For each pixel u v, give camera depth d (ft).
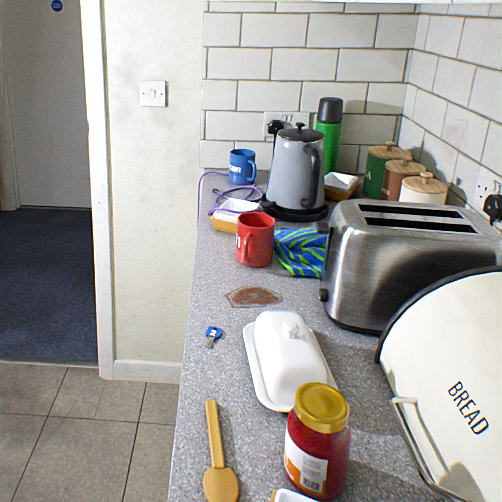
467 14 3.817
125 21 4.977
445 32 4.164
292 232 3.689
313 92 5.039
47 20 10.188
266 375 2.323
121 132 5.357
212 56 5.006
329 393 1.889
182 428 2.138
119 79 5.171
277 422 2.176
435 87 4.301
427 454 1.980
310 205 3.907
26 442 5.510
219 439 2.054
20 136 11.058
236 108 5.161
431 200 3.686
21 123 10.956
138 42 5.032
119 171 5.508
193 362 2.518
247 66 5.009
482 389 1.857
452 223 2.699
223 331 2.751
